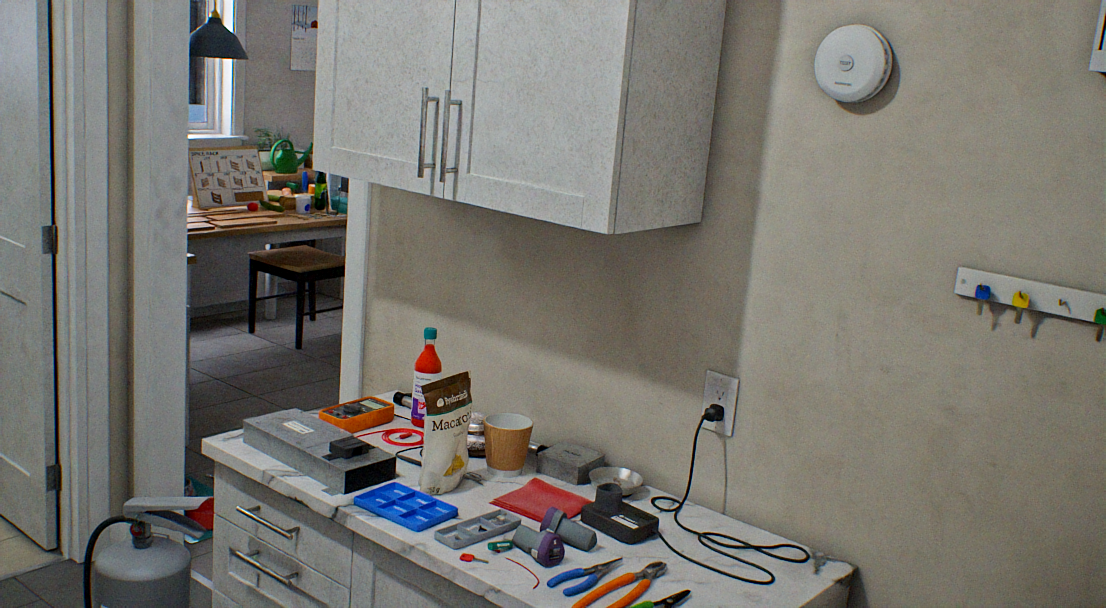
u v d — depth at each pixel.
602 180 1.946
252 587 2.382
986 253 1.833
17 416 3.777
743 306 2.139
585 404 2.421
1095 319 1.712
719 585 1.934
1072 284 1.753
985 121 1.808
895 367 1.957
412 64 2.225
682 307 2.229
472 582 1.903
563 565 1.960
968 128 1.827
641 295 2.290
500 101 2.088
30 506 3.763
